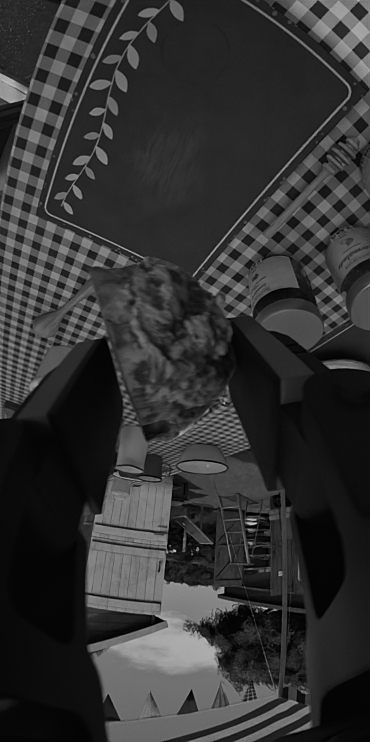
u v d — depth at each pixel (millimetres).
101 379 61
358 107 175
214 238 309
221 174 248
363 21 112
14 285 388
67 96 190
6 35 457
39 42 497
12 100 548
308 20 123
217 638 11700
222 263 341
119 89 184
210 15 130
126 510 3494
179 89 184
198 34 144
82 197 274
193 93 186
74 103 193
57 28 137
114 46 153
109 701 894
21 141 222
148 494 3674
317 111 184
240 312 406
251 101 187
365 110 175
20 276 374
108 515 3411
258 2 116
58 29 137
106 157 238
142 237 314
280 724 873
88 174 253
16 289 395
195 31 142
